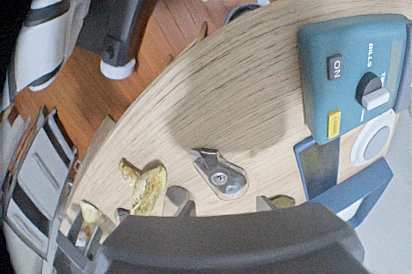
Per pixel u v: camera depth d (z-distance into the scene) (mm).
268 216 58
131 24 406
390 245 417
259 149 191
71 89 533
